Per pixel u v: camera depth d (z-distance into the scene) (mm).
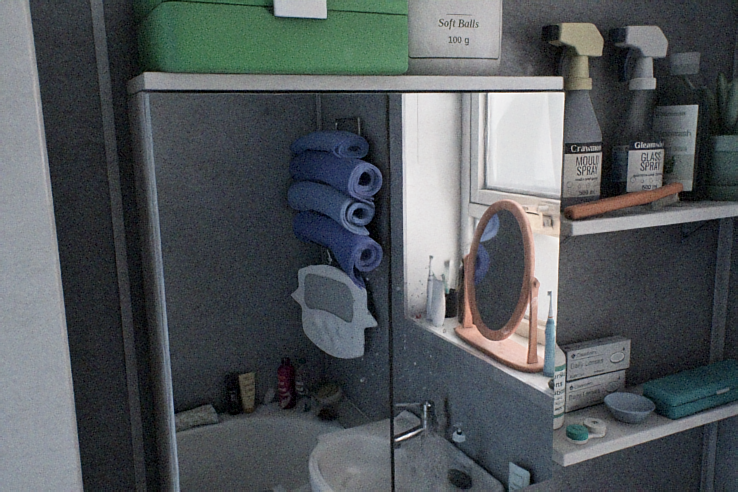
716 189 1003
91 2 676
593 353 1026
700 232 1138
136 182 707
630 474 1158
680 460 1211
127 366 750
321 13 602
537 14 920
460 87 723
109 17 688
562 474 1086
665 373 1157
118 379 750
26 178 547
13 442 578
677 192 933
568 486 1096
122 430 761
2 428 573
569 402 1020
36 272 562
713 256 1163
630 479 1160
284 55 598
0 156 538
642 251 1085
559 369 951
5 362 565
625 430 964
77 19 676
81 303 720
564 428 973
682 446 1208
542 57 936
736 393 1054
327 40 614
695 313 1166
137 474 774
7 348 564
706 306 1176
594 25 902
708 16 1063
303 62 607
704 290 1167
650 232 1086
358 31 627
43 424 584
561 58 891
